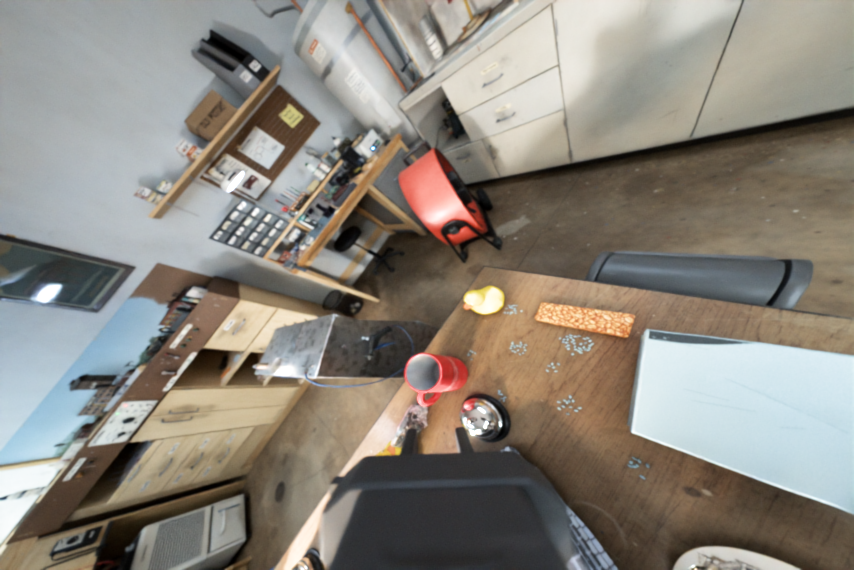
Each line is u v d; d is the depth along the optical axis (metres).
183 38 1.178
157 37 1.130
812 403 0.170
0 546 1.296
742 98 0.768
